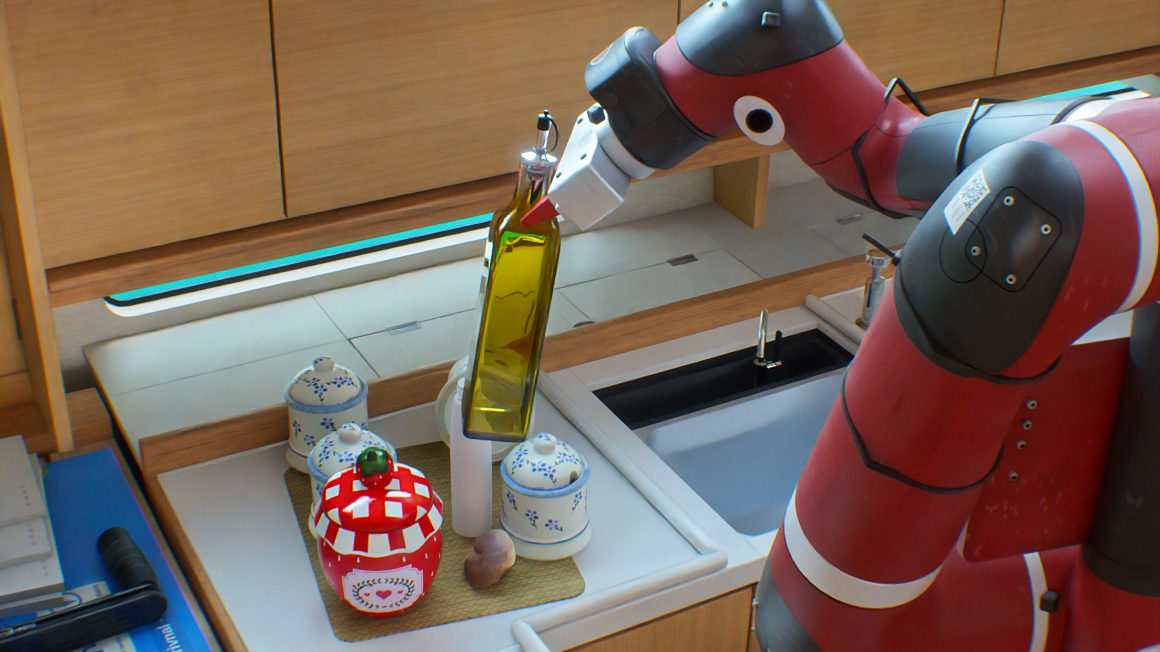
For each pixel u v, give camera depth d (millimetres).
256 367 1781
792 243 2099
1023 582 1048
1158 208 748
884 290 1996
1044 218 736
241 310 1899
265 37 1552
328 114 1624
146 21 1482
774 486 1878
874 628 985
